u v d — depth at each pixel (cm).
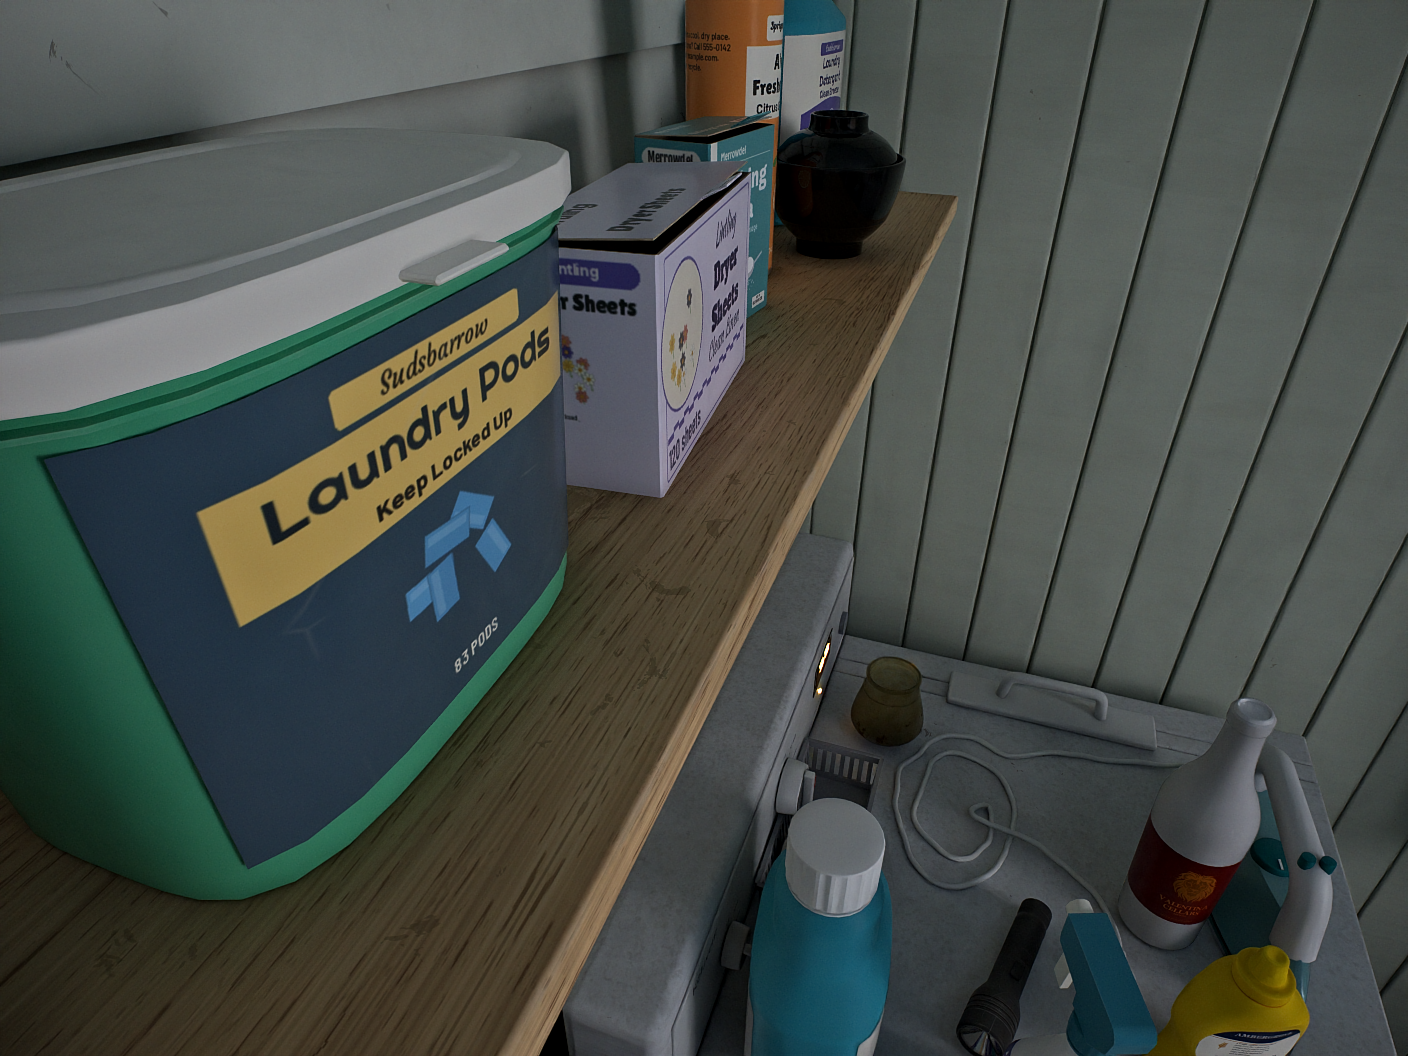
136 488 15.4
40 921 21.4
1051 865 91.7
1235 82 81.9
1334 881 90.2
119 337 13.9
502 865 22.9
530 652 30.1
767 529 36.8
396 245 18.7
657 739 26.8
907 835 94.8
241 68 35.4
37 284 15.3
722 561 34.8
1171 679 116.7
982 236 96.4
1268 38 79.4
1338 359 90.8
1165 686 117.7
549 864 23.0
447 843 23.5
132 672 17.2
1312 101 80.7
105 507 15.2
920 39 88.8
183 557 16.5
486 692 28.2
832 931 61.3
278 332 16.3
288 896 22.1
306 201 20.8
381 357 19.5
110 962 20.5
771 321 58.5
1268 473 99.0
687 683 28.9
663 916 68.9
